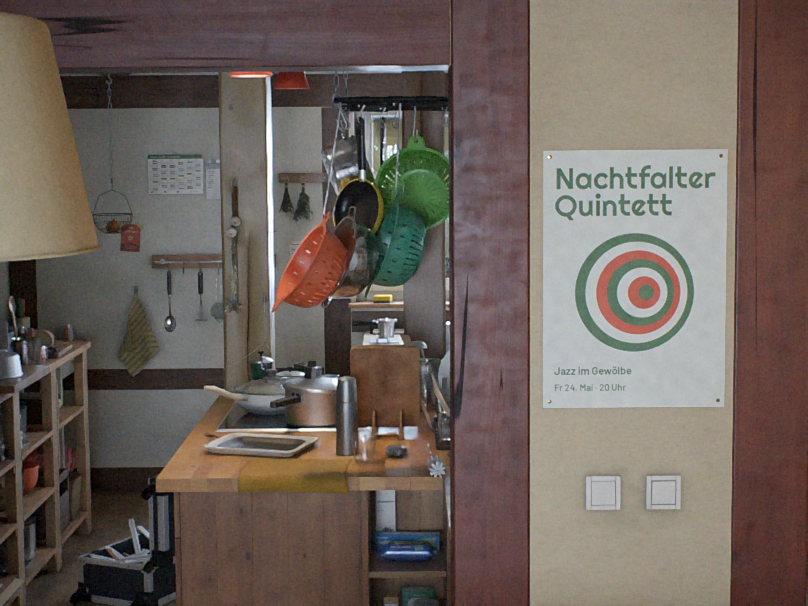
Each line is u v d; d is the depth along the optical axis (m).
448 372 5.195
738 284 3.423
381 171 4.579
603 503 3.461
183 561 4.505
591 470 3.466
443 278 5.936
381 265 4.321
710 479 3.467
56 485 6.622
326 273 4.265
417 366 4.947
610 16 3.364
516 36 3.370
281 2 3.363
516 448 3.462
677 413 3.453
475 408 3.453
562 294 3.425
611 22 3.366
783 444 3.459
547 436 3.459
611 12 3.364
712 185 3.399
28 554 6.387
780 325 3.432
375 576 4.408
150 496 5.942
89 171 8.089
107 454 8.241
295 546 4.499
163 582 6.125
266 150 5.861
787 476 3.466
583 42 3.370
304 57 3.374
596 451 3.462
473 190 3.404
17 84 1.090
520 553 3.486
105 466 8.248
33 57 1.114
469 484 3.471
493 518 3.478
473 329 3.435
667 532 3.480
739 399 3.449
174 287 8.149
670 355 3.438
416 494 4.735
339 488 4.328
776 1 3.360
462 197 3.406
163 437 8.231
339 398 4.652
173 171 8.081
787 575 3.489
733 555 3.485
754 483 3.468
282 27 3.368
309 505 4.487
